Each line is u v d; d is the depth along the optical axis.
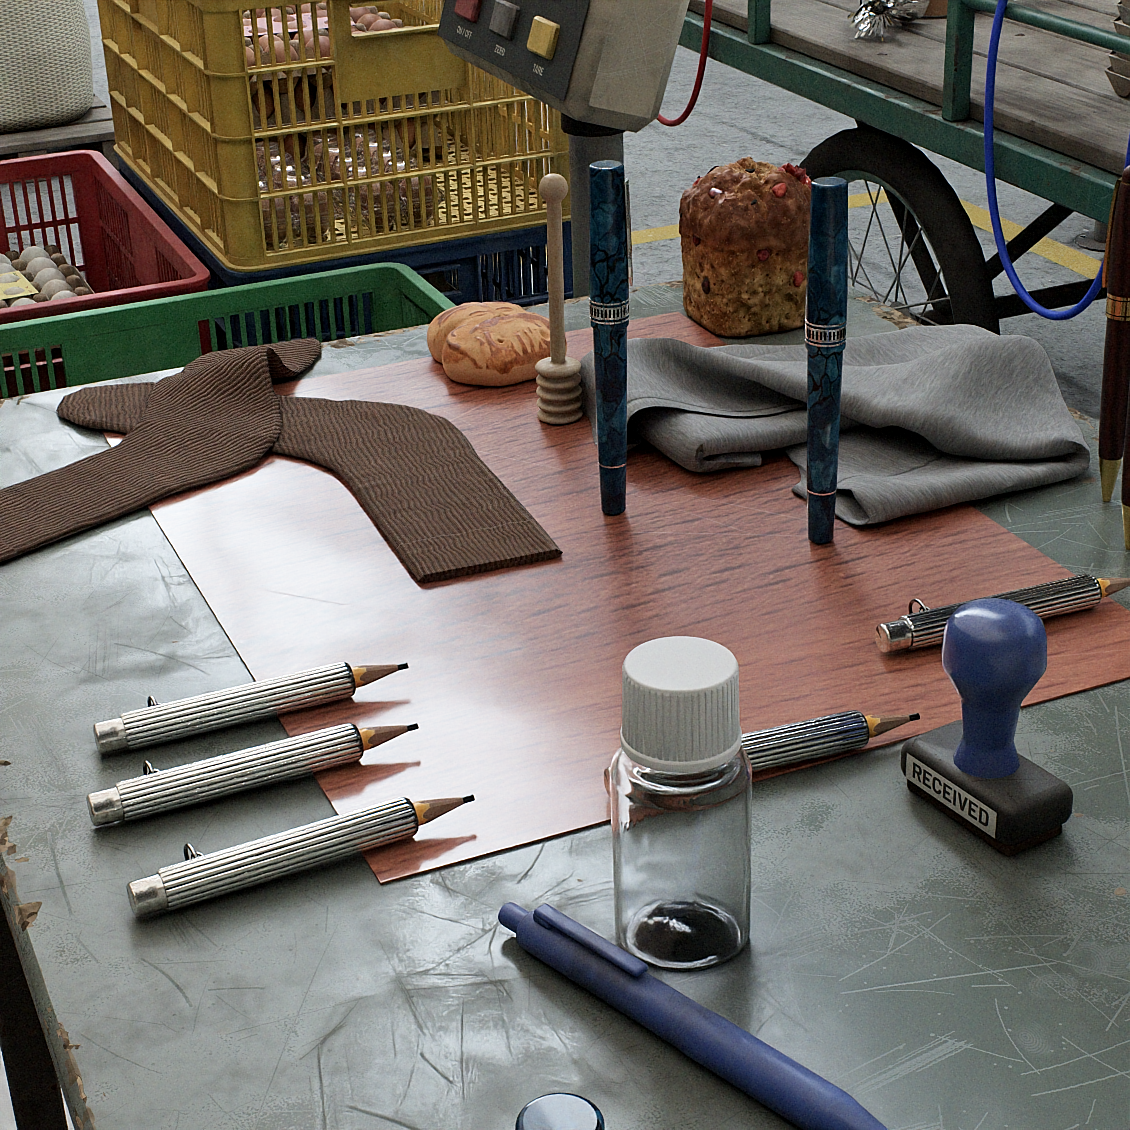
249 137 2.125
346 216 2.209
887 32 2.412
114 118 2.628
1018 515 0.802
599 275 0.764
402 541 0.788
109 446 0.895
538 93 1.305
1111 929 0.563
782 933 0.567
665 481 0.840
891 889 0.583
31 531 0.809
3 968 1.038
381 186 2.218
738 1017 0.535
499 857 0.604
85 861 0.609
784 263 0.978
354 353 0.989
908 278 3.441
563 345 0.888
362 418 0.901
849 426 0.861
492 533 0.792
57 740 0.672
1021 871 0.589
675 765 0.523
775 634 0.719
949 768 0.607
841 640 0.714
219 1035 0.535
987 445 0.829
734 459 0.842
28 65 4.114
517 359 0.933
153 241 2.373
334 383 0.951
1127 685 0.682
